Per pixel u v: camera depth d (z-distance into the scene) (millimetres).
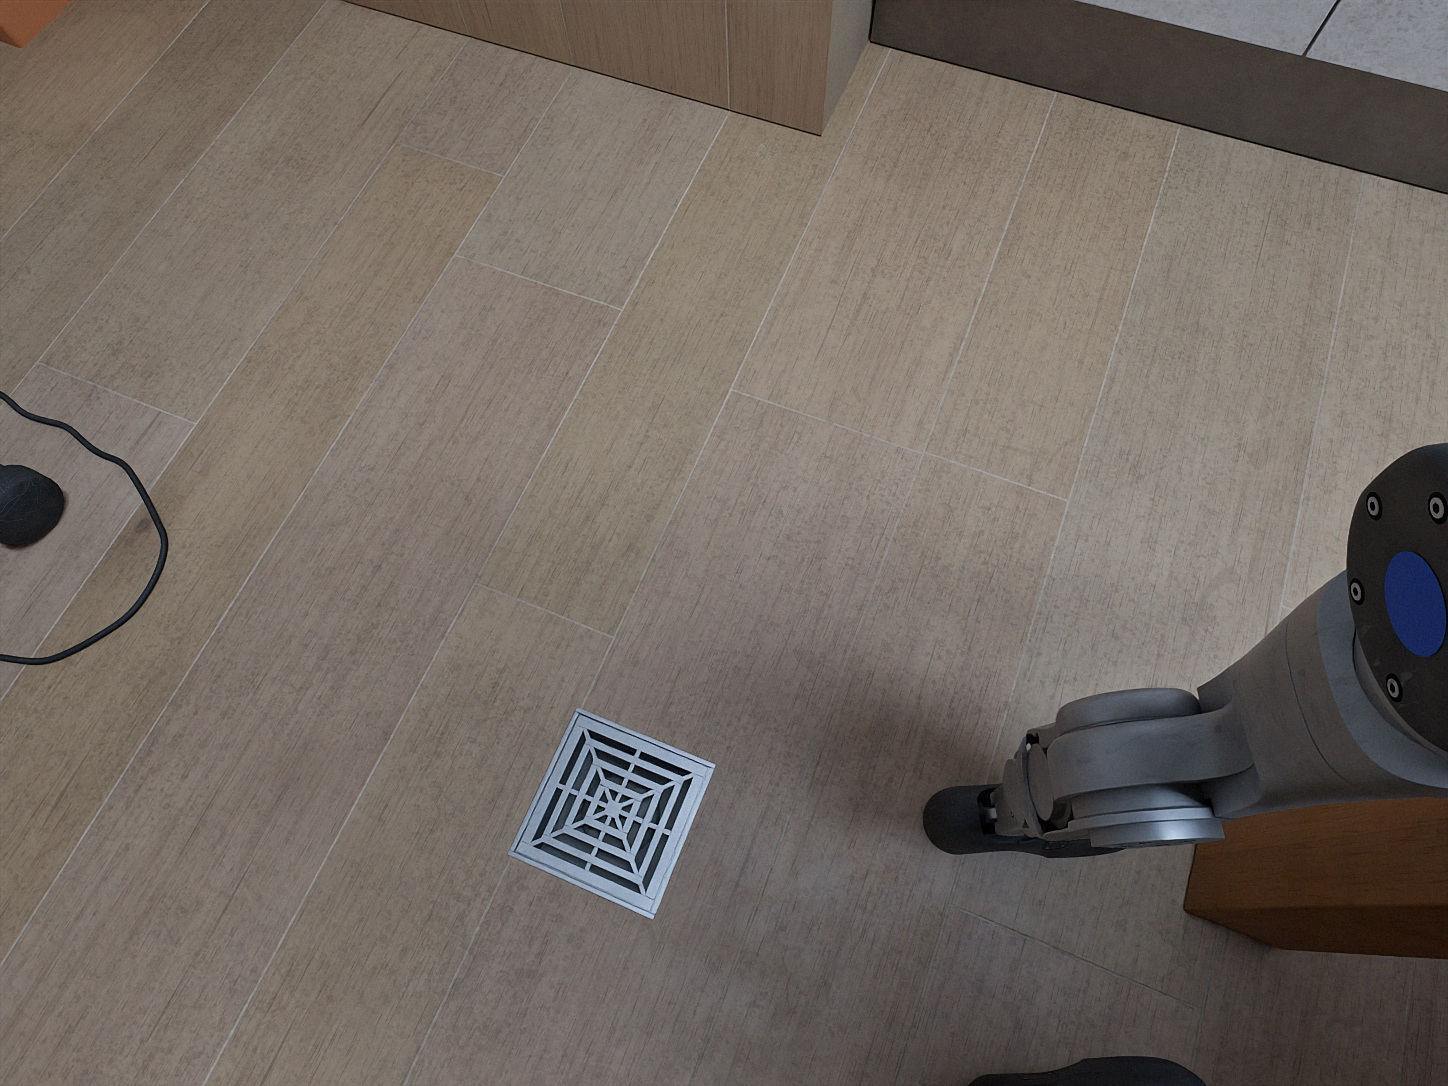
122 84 1260
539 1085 790
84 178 1197
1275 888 689
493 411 1047
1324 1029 791
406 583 969
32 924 850
